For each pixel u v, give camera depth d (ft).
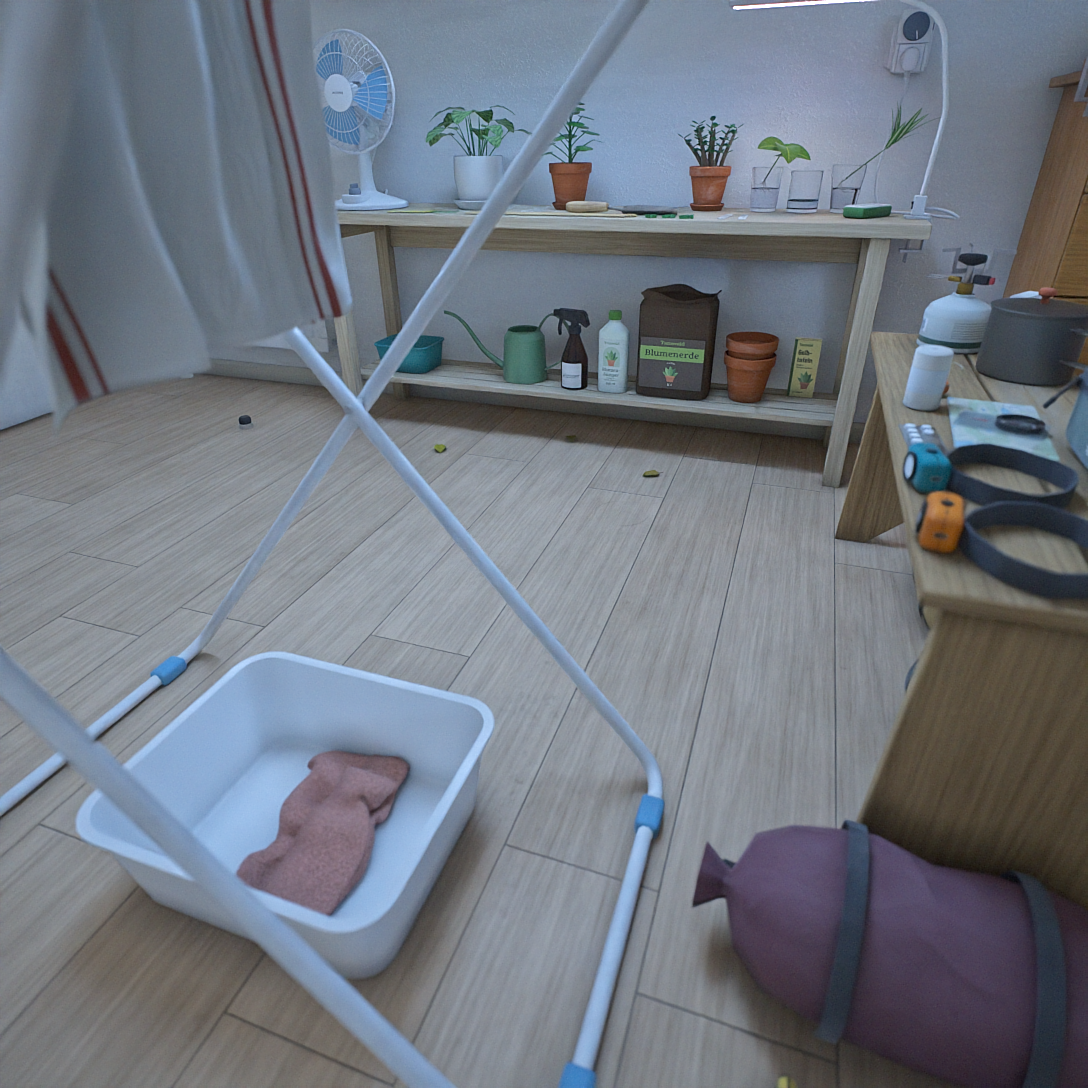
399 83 6.422
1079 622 1.824
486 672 3.783
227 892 1.625
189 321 1.581
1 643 4.056
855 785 3.097
